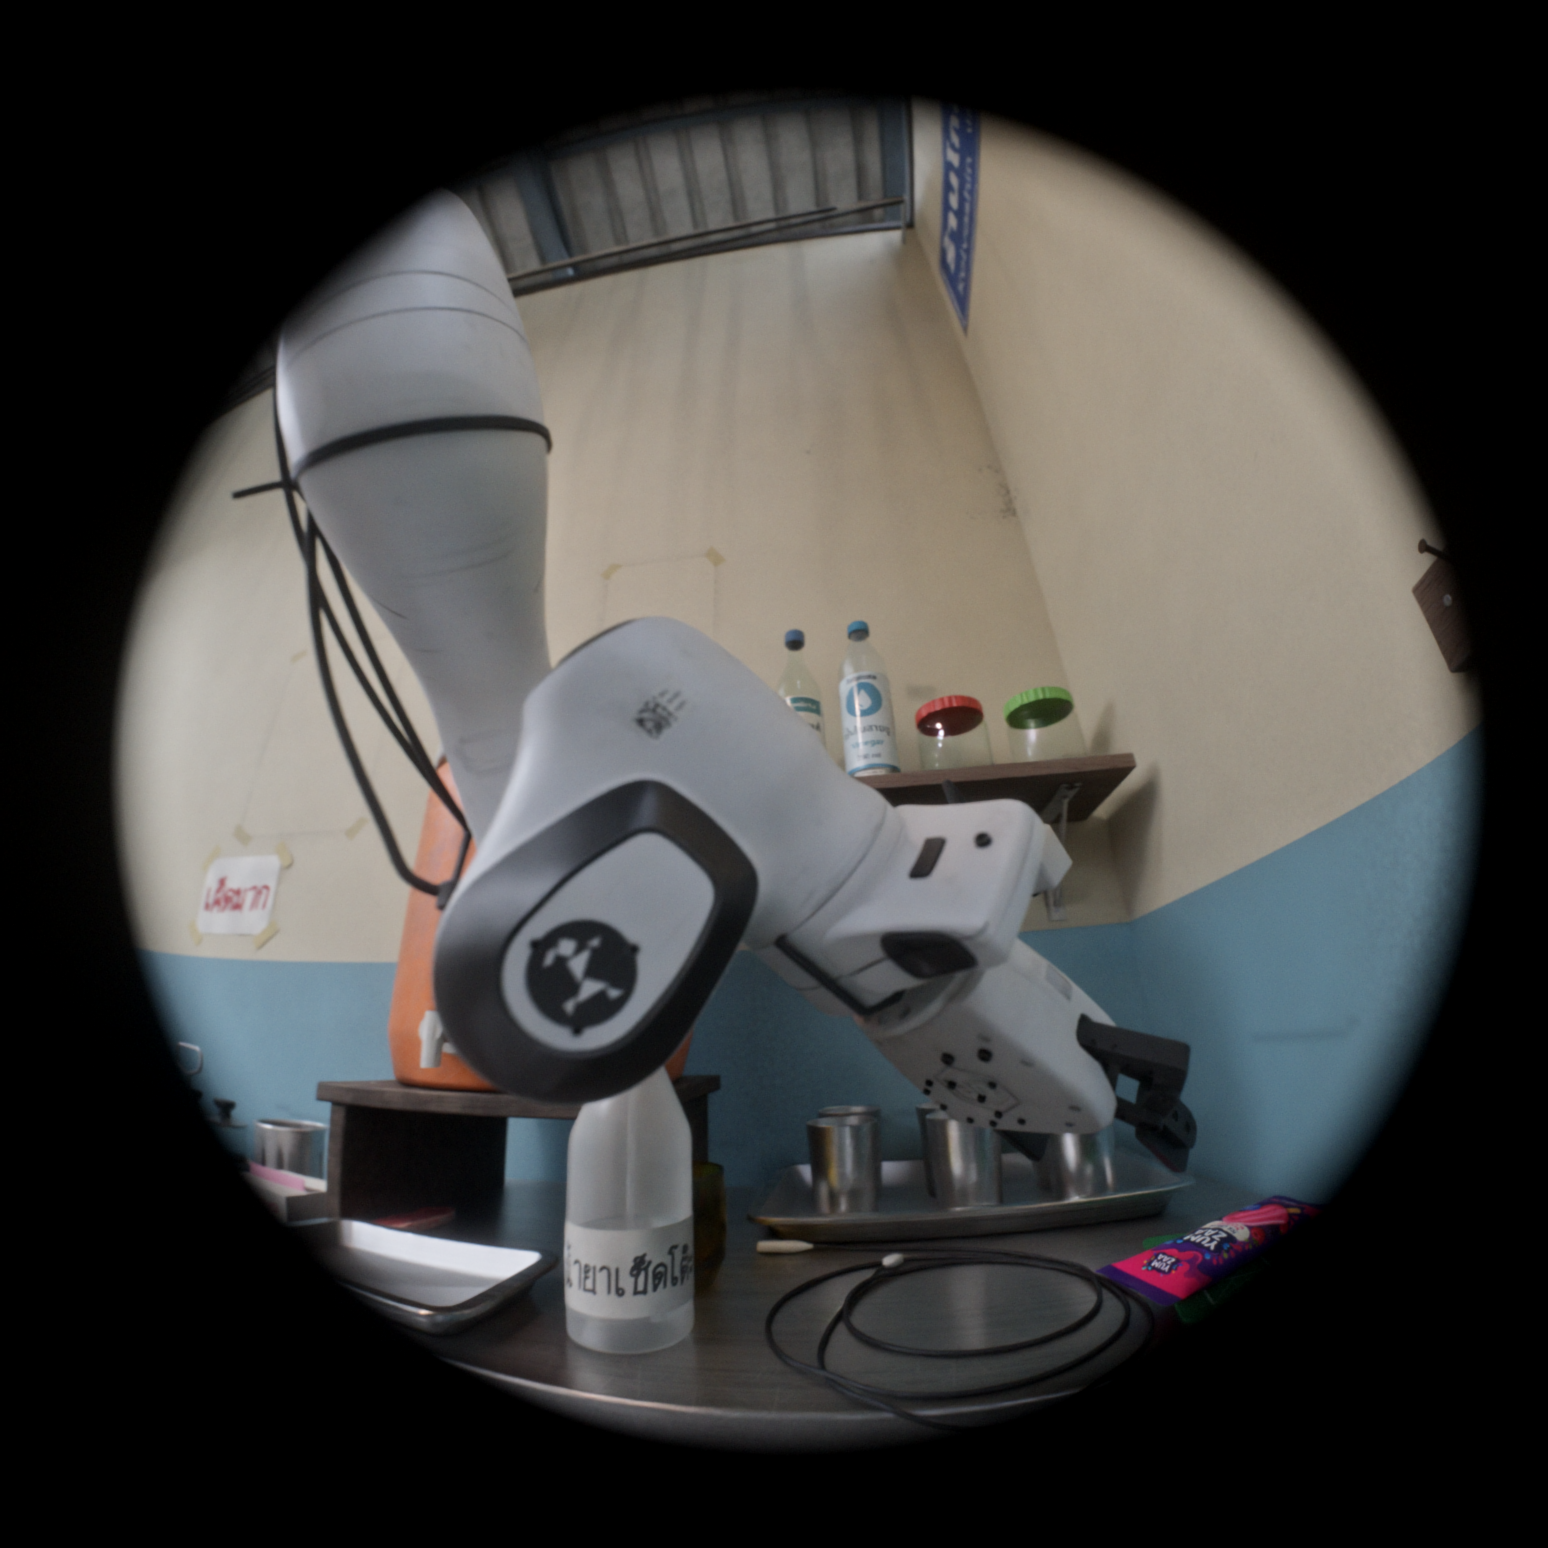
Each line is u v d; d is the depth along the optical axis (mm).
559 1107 459
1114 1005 754
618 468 1302
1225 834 557
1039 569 1032
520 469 225
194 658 1267
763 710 224
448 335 190
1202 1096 608
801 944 224
